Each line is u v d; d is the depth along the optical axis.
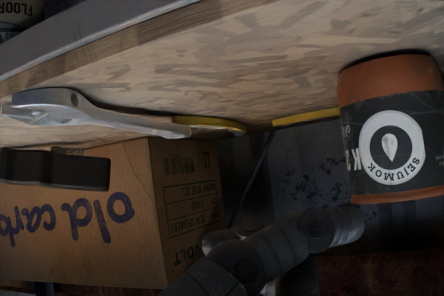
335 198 0.870
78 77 0.226
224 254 0.174
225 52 0.220
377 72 0.252
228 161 0.984
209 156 0.680
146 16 0.186
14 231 0.646
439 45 0.249
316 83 0.335
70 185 0.468
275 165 0.929
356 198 0.274
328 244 0.192
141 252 0.536
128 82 0.255
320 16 0.181
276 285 0.199
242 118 0.491
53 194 0.600
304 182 0.904
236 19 0.174
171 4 0.179
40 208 0.613
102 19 0.197
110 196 0.554
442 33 0.223
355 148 0.269
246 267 0.171
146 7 0.185
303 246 0.186
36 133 0.390
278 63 0.257
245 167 0.982
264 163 0.962
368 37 0.220
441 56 0.281
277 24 0.186
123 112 0.351
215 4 0.173
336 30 0.203
